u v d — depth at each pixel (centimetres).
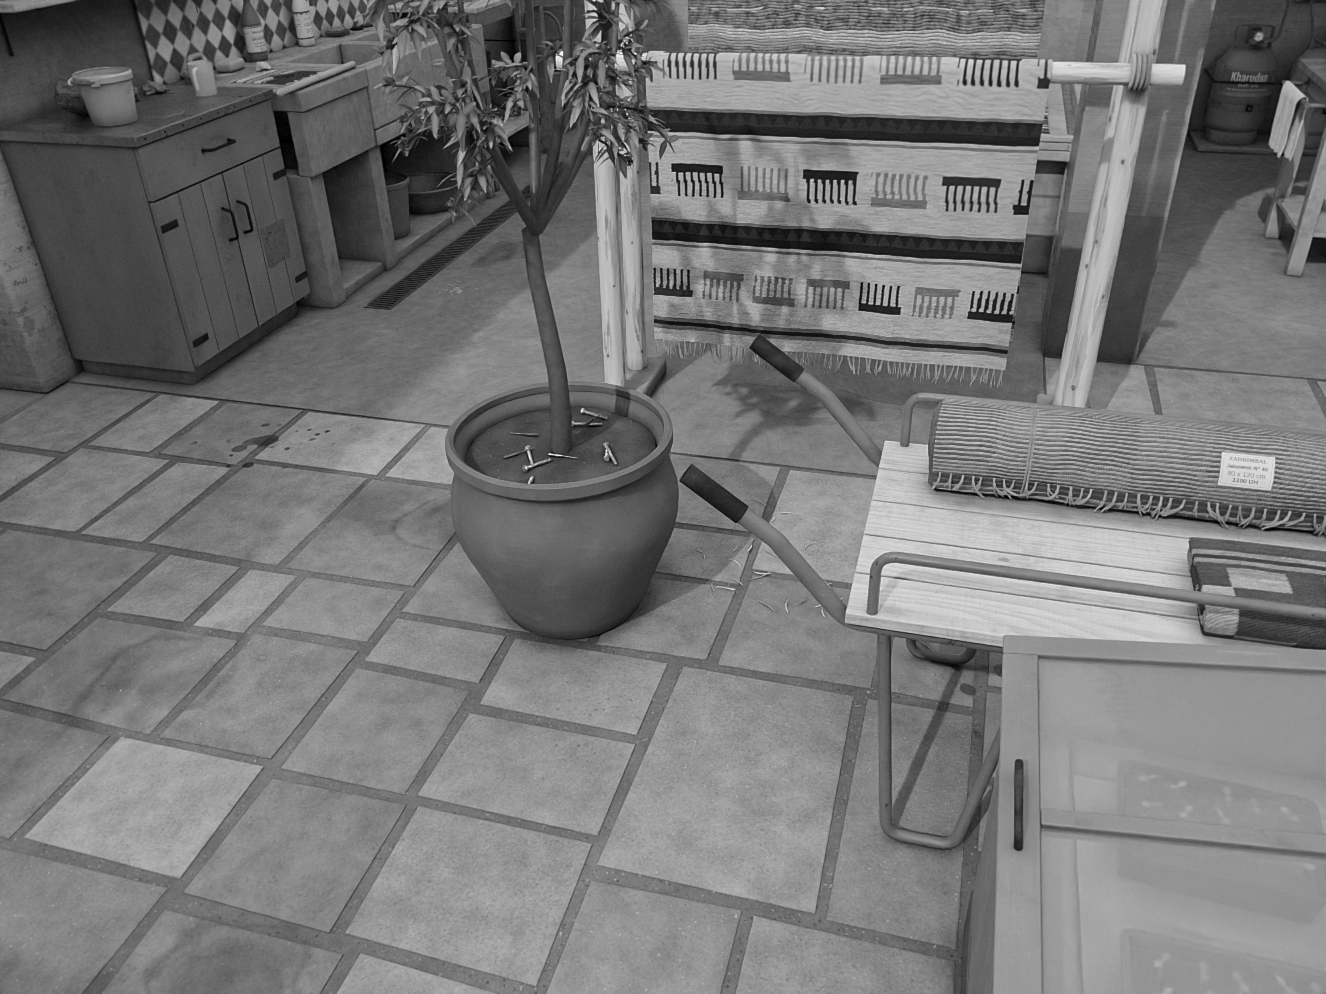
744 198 289.0
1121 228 273.3
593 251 476.2
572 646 245.8
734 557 273.3
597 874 191.8
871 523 191.0
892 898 185.4
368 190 444.6
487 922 183.5
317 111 395.3
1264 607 149.6
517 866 193.3
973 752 214.5
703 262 301.9
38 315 360.2
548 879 190.7
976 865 191.2
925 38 287.7
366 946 180.6
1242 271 433.9
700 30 302.8
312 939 182.0
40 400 362.5
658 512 231.9
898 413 337.6
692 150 286.6
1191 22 309.8
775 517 288.9
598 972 174.8
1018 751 128.6
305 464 320.4
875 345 299.8
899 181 275.5
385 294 437.8
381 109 434.9
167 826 203.3
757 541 280.0
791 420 335.5
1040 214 425.7
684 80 277.8
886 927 180.6
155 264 344.9
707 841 197.0
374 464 319.2
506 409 252.5
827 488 300.8
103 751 221.3
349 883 191.1
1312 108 437.5
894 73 263.0
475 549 230.8
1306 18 575.4
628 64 210.7
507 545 224.3
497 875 191.8
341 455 324.4
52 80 354.0
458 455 233.5
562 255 472.8
